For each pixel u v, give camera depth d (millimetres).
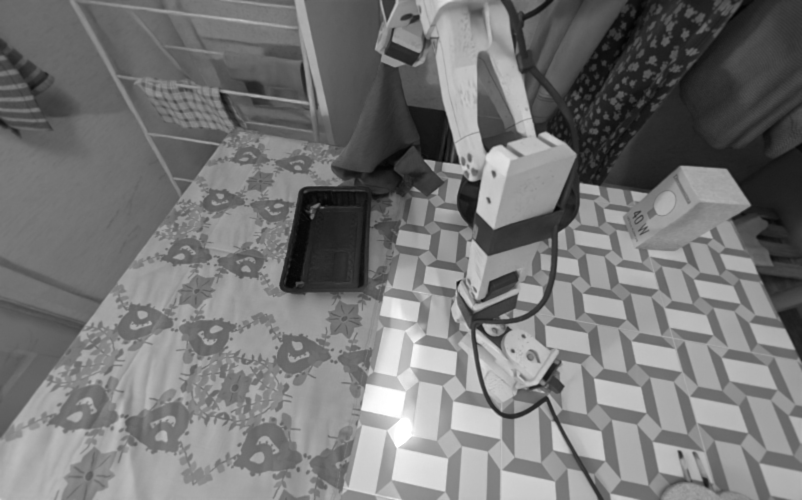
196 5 1046
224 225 444
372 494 290
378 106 378
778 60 618
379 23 983
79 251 936
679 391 348
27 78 708
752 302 410
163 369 340
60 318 956
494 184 181
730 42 726
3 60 622
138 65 1018
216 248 423
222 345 356
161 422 314
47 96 801
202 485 289
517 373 295
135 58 1005
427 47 264
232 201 468
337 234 441
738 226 1066
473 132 191
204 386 333
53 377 328
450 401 334
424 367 352
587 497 295
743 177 1249
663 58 590
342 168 506
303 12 514
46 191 832
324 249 427
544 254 438
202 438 308
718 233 469
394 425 321
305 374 343
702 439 324
